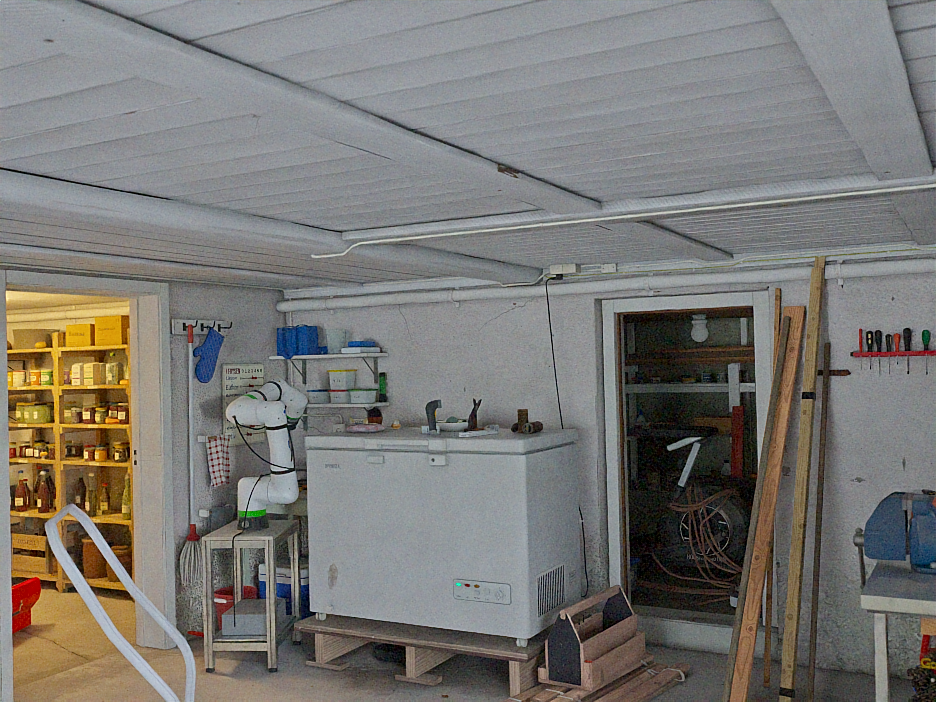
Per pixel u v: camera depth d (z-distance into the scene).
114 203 2.508
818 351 4.110
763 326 4.527
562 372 4.910
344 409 5.571
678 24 1.388
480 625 4.138
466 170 2.270
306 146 2.086
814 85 1.718
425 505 4.271
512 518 4.064
